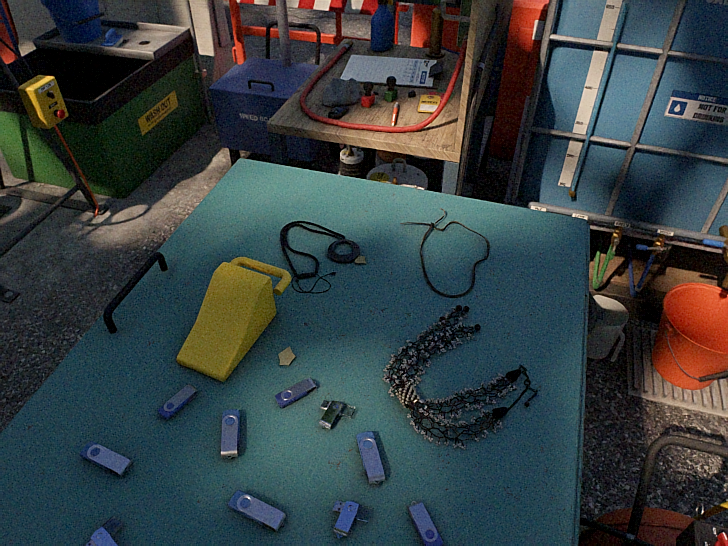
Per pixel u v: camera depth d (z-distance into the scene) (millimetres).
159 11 3155
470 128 1406
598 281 2038
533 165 1903
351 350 784
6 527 597
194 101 3145
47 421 697
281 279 812
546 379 746
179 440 680
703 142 1668
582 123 1748
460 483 640
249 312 759
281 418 704
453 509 617
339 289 873
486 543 589
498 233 973
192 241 959
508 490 633
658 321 2134
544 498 625
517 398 721
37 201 2741
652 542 1087
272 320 825
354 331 810
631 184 1833
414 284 881
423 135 1530
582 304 848
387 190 1068
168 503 621
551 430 689
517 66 2747
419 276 894
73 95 3187
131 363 767
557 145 1825
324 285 879
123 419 701
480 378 748
